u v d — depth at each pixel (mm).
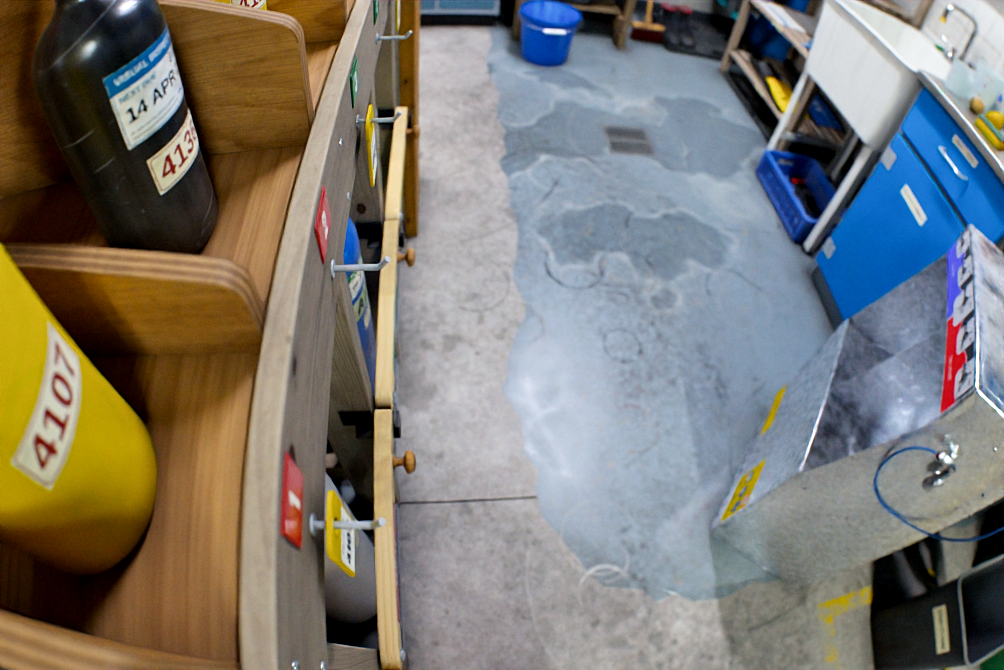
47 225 337
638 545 1233
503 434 1355
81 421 177
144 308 251
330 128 382
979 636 892
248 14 294
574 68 2323
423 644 1066
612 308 1592
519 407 1398
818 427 958
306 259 317
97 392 198
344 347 643
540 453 1337
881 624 1086
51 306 234
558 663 1072
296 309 295
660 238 1771
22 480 139
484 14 2428
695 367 1516
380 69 1088
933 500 715
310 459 314
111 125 216
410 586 1134
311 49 489
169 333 273
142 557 227
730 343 1575
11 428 130
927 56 1388
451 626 1096
